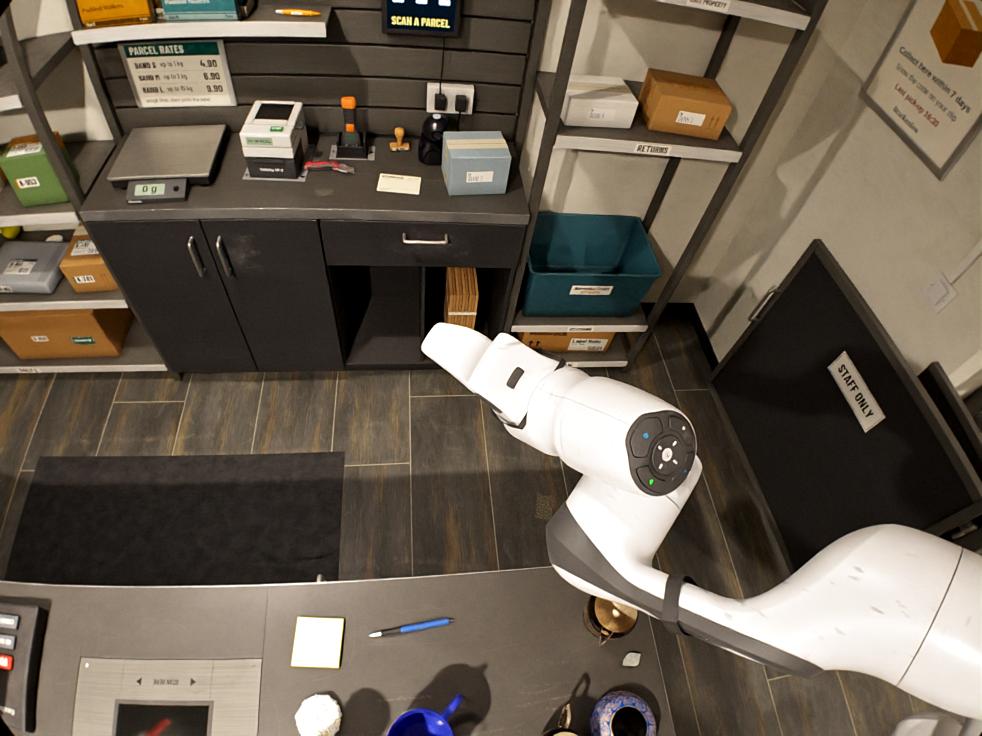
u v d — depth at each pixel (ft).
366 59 4.907
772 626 1.163
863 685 5.593
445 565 5.919
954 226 4.145
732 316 7.628
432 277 7.467
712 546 6.451
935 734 1.630
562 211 6.830
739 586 6.185
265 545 5.758
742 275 7.363
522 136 5.739
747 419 6.657
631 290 6.487
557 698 2.680
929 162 4.292
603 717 2.538
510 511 6.394
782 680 5.570
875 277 5.076
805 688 5.535
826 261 5.162
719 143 4.858
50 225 5.942
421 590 2.922
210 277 5.282
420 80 5.157
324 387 7.070
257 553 5.694
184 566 5.486
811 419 5.566
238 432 6.520
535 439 1.587
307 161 5.074
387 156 5.387
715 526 6.616
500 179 5.102
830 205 5.647
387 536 6.023
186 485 6.016
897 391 4.473
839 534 5.217
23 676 2.213
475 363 1.732
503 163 4.959
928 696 0.958
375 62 4.943
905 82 4.450
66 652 2.428
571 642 2.859
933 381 4.366
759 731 5.227
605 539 1.482
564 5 4.747
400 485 6.405
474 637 2.813
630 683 2.763
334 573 5.699
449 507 6.323
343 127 5.467
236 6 3.936
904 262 4.712
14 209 4.417
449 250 5.368
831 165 5.586
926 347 4.501
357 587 2.885
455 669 2.706
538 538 6.242
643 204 6.874
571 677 2.751
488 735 2.538
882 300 4.999
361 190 5.008
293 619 2.738
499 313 6.545
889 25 4.556
